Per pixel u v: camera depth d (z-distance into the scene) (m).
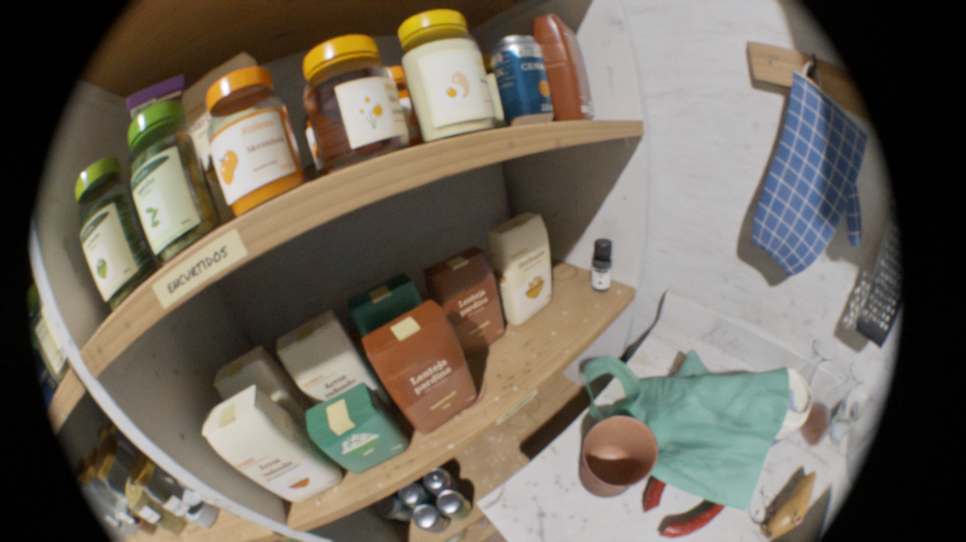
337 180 0.134
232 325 0.370
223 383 0.215
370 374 0.320
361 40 0.131
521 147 0.197
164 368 0.149
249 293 0.417
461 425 0.314
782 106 0.106
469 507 0.493
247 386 0.231
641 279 0.482
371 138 0.161
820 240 0.109
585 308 0.453
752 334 0.261
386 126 0.164
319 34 0.270
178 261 0.090
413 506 0.472
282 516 0.197
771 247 0.190
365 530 0.360
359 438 0.244
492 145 0.182
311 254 0.472
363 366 0.310
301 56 0.312
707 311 0.340
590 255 0.533
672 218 0.368
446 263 0.364
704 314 0.347
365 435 0.248
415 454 0.287
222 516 0.171
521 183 0.613
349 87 0.138
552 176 0.522
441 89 0.178
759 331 0.251
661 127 0.306
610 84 0.308
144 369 0.115
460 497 0.470
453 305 0.359
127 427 0.063
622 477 0.231
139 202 0.079
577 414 0.686
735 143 0.209
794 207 0.137
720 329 0.322
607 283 0.458
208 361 0.248
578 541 0.186
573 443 0.304
